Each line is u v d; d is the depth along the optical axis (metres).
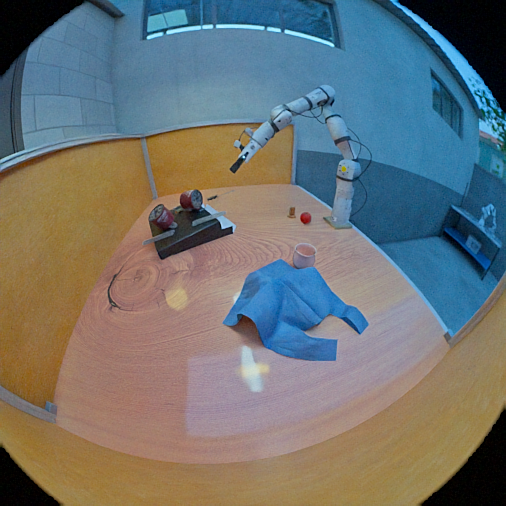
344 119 1.138
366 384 0.278
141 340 0.402
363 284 0.518
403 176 1.543
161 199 1.314
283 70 0.853
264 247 0.707
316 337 0.396
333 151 1.348
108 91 0.676
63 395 0.226
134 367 0.340
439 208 1.972
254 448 0.212
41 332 0.259
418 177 1.551
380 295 0.472
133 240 0.817
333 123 0.596
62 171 0.366
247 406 0.283
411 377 0.248
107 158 0.649
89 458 0.076
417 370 0.255
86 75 0.383
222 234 0.771
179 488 0.074
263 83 0.930
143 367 0.343
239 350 0.387
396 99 0.900
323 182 1.548
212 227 0.721
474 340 0.112
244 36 0.620
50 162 0.297
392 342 0.341
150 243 0.780
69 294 0.416
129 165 0.897
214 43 0.647
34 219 0.272
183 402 0.287
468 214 1.644
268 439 0.225
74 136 0.522
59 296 0.366
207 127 1.093
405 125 1.094
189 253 0.699
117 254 0.726
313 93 0.537
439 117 0.862
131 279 0.589
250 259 0.651
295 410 0.267
